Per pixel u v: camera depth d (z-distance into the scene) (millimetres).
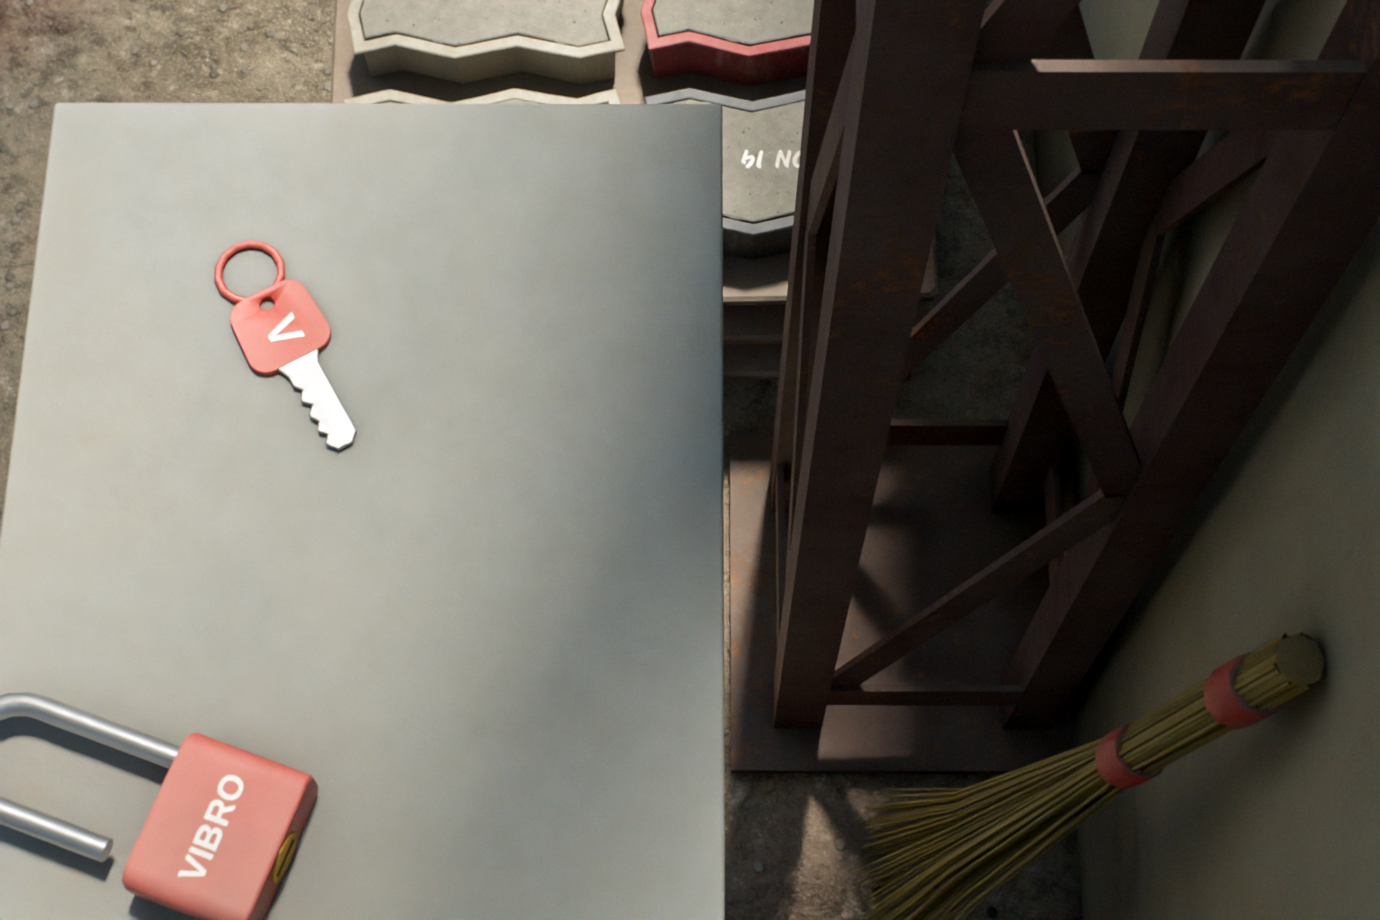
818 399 1277
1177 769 1573
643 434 558
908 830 1902
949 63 915
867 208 1039
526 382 564
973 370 2161
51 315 571
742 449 2118
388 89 2019
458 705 532
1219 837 1446
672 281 574
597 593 543
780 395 1866
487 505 551
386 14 1975
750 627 2052
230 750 513
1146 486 1401
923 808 1861
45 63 2291
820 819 1997
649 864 518
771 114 1934
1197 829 1510
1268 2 1326
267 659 536
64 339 568
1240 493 1392
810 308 1562
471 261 576
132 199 583
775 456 1983
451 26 1970
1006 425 1984
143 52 2296
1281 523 1294
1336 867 1181
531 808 523
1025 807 1568
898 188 1020
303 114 593
